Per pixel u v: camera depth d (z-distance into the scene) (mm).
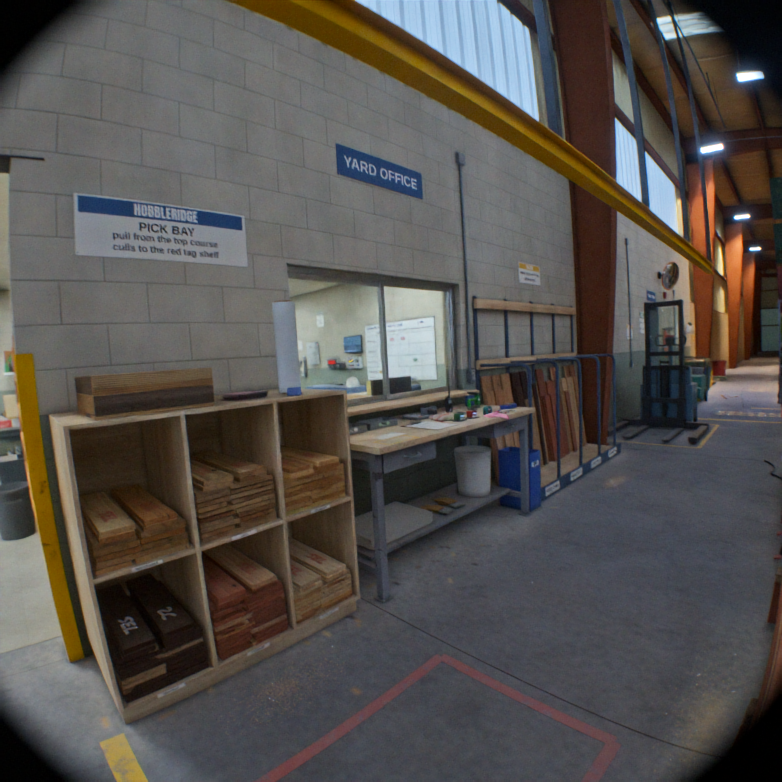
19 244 1720
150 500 1829
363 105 3067
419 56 1565
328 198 2882
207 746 1432
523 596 2359
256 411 2052
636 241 7705
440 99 1710
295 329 2193
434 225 3648
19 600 2410
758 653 1604
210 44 2255
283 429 2680
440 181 3693
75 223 1873
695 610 2022
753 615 1880
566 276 5493
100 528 1504
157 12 2026
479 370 4164
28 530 3479
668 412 6521
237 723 1552
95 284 1954
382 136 3207
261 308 2568
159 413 1603
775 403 8073
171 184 2175
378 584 2429
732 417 7005
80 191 1879
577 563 2672
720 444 5281
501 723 1496
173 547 1658
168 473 1853
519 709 1555
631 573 2474
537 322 4957
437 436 2609
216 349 2386
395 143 3305
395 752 1403
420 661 1891
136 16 1953
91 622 1618
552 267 5207
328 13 1264
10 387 6965
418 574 2695
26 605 2359
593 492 3962
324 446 2380
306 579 2123
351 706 1638
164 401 1644
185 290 2257
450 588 2506
